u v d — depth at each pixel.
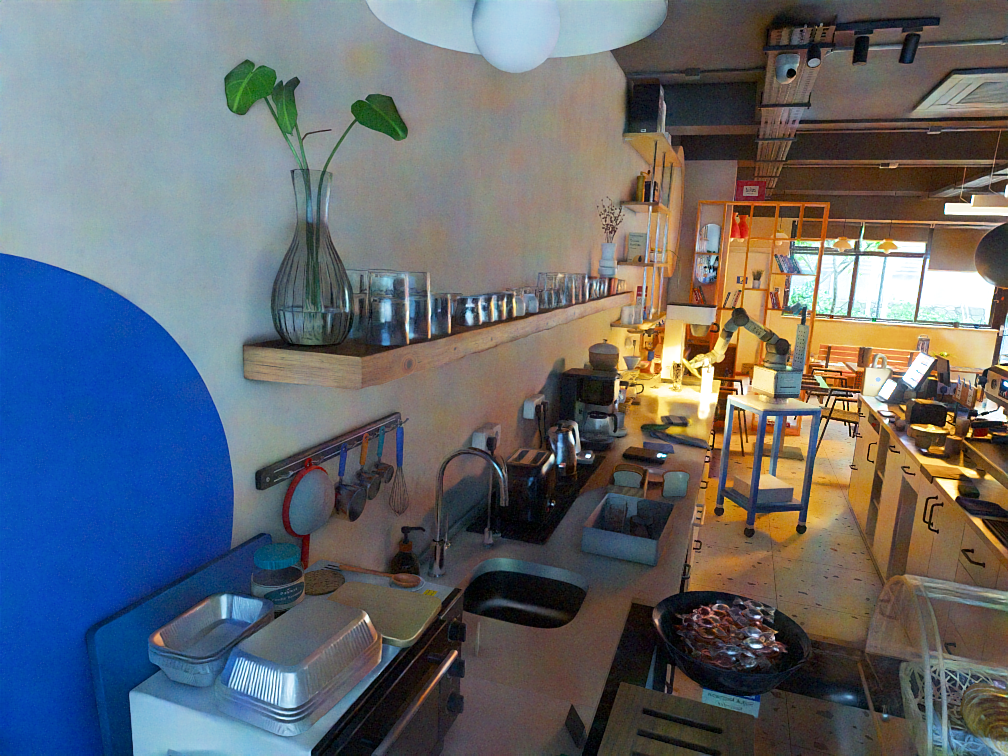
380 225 1.563
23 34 0.772
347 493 1.454
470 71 1.951
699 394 4.695
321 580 1.232
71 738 0.926
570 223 3.225
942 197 9.173
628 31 1.054
